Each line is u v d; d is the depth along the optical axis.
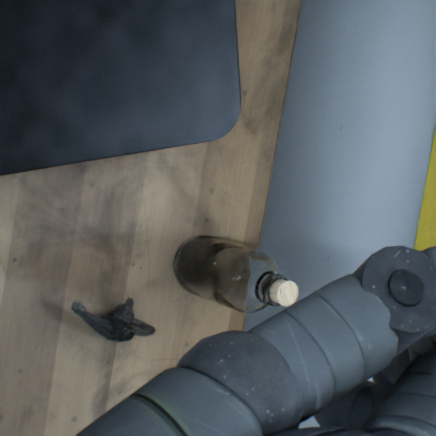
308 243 0.882
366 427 0.179
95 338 0.697
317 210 0.878
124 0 0.599
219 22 0.634
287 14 0.741
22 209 0.656
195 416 0.163
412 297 0.189
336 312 0.184
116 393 0.711
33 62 0.575
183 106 0.630
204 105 0.637
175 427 0.160
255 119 0.739
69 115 0.591
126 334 0.692
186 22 0.622
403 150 0.804
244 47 0.726
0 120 0.569
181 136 0.632
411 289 0.190
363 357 0.184
